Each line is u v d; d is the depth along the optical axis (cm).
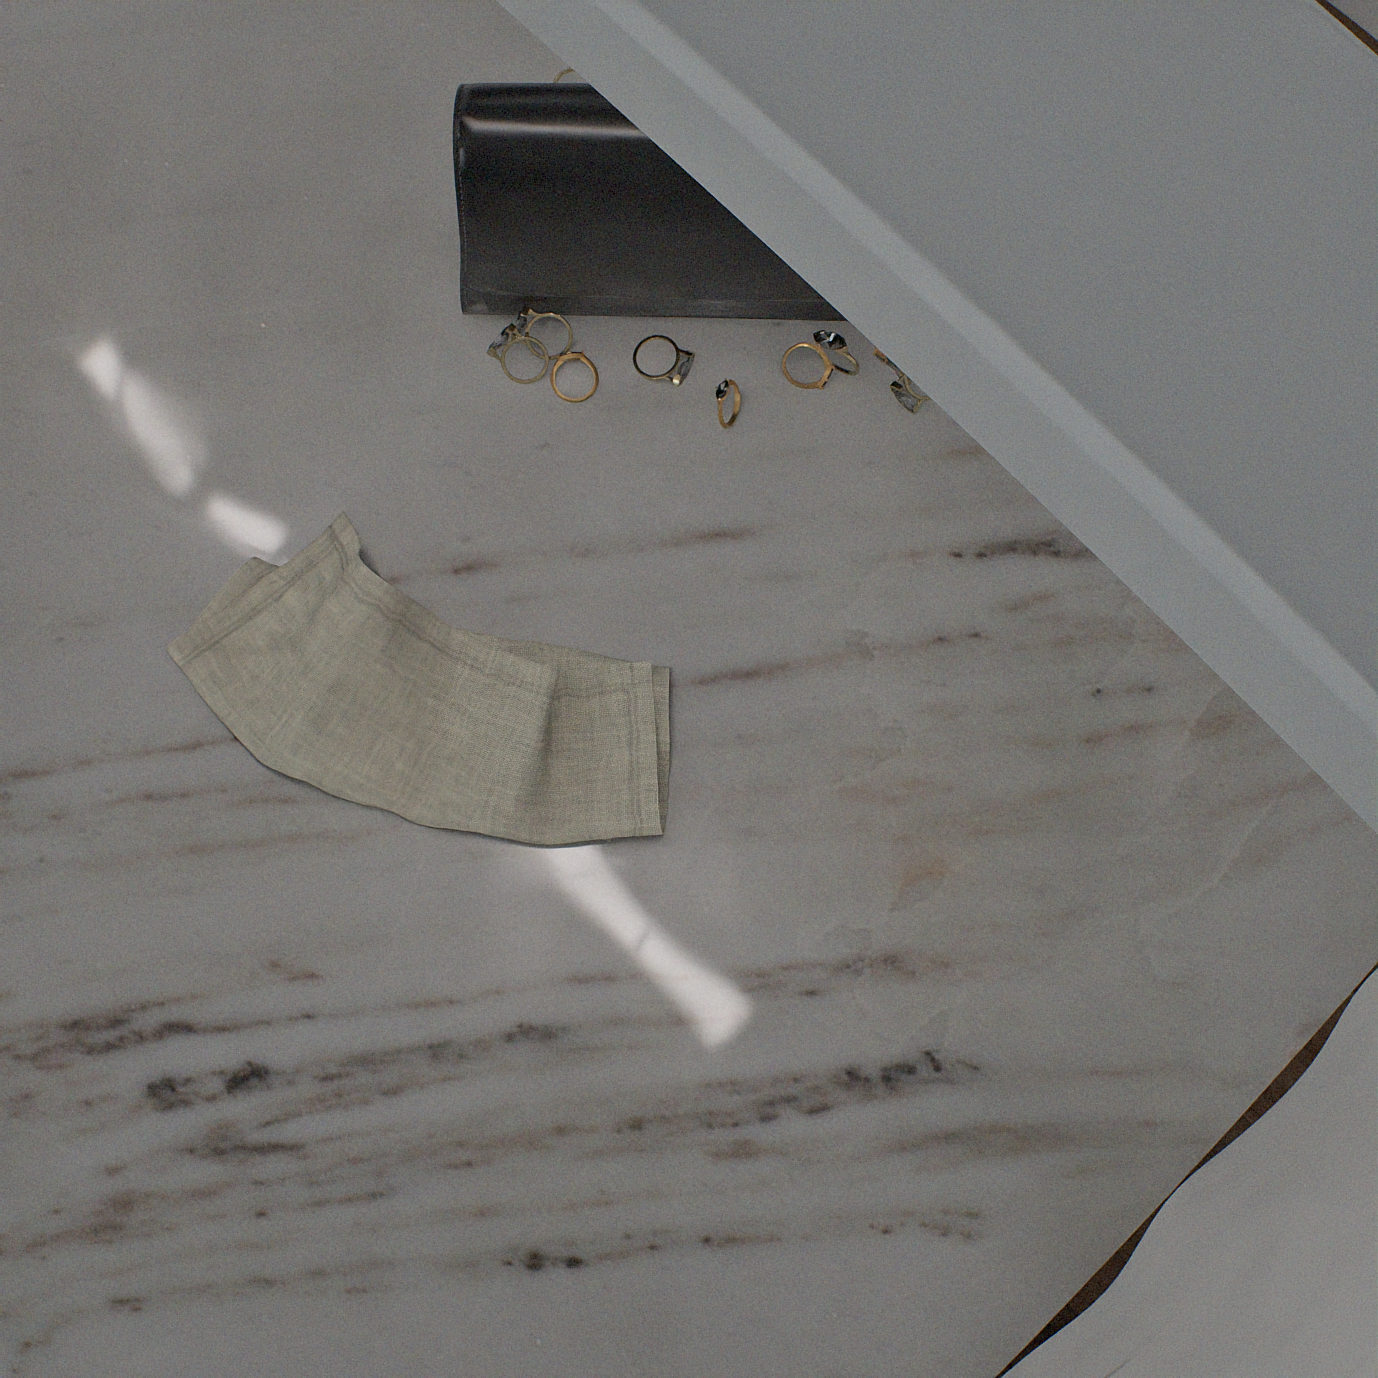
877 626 82.7
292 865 80.6
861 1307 77.1
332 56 88.0
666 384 84.8
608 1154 78.3
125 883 80.4
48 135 87.2
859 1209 77.9
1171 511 12.3
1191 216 12.6
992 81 12.8
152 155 87.0
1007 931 80.2
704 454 84.2
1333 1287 53.5
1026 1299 77.2
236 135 87.2
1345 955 80.0
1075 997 79.6
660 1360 76.7
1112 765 81.6
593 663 81.3
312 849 80.7
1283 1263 59.0
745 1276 77.4
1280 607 12.2
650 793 79.7
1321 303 12.5
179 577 83.0
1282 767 81.5
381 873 80.6
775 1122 78.6
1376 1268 51.3
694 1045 79.2
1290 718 13.0
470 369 84.9
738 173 13.5
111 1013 79.3
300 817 81.0
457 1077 78.9
